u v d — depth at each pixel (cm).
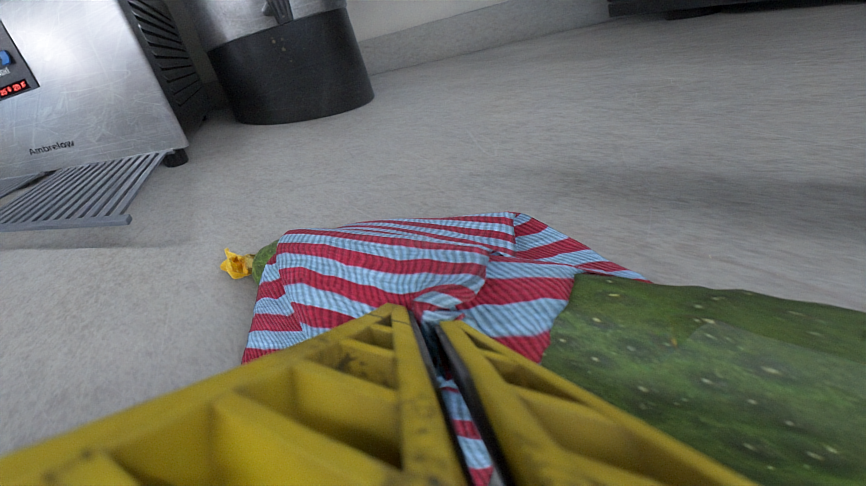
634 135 16.5
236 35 38.2
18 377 12.6
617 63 27.3
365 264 8.6
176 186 29.0
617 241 10.8
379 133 27.3
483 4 49.4
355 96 37.0
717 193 11.6
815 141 12.6
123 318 14.1
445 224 12.3
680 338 5.4
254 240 17.1
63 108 35.0
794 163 11.9
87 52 31.0
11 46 33.8
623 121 18.1
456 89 33.4
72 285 17.9
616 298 6.2
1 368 13.3
